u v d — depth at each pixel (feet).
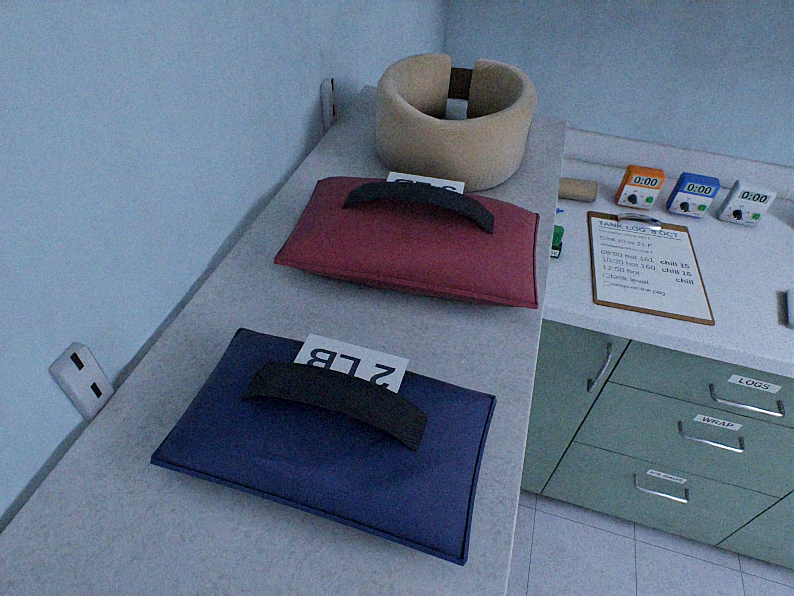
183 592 0.917
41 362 1.027
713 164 4.251
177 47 1.190
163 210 1.280
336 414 1.005
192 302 1.404
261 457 0.950
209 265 1.548
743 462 3.903
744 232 3.928
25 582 0.917
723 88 3.906
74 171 0.994
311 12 1.802
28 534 0.973
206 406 1.031
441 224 1.404
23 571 0.929
